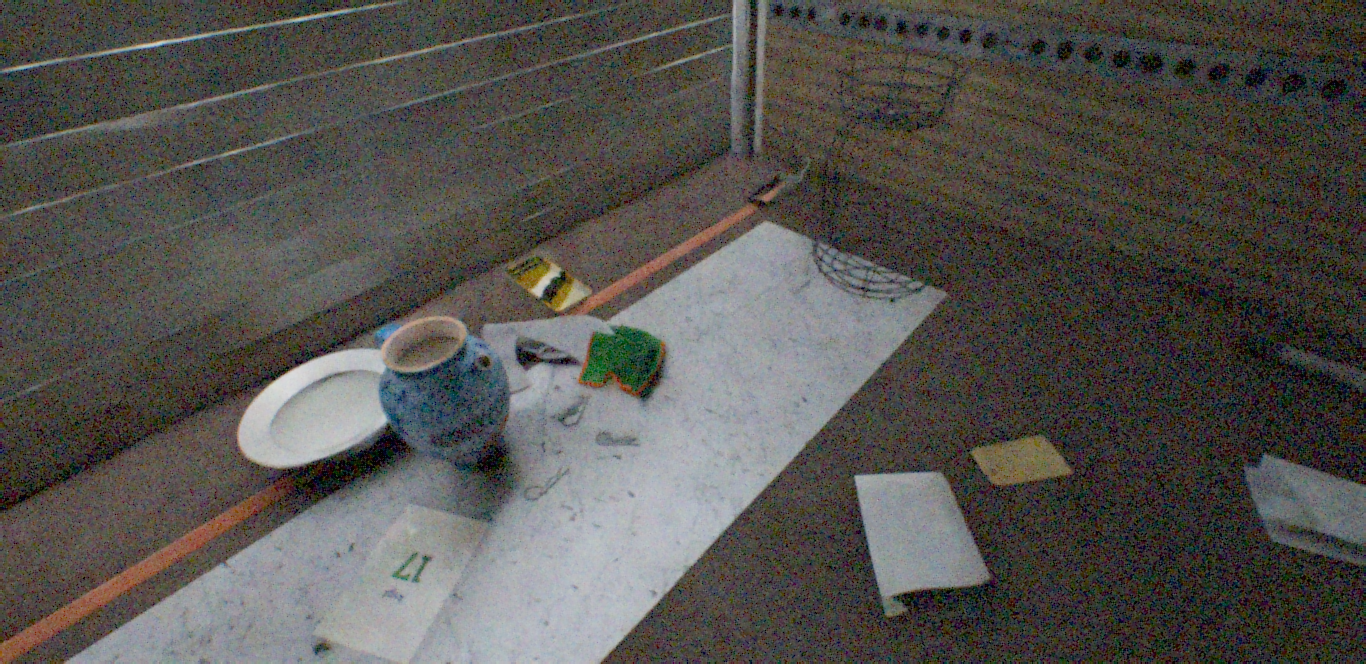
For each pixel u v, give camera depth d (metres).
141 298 0.839
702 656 0.644
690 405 0.936
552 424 0.914
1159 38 0.979
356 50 0.894
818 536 0.753
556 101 1.207
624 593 0.699
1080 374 0.968
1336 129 0.891
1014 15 1.105
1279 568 0.701
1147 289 1.145
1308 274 1.000
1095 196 1.166
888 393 0.947
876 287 1.174
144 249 0.812
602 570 0.723
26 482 0.830
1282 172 0.957
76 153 0.724
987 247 1.284
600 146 1.355
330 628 0.675
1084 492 0.792
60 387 0.814
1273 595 0.676
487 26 1.028
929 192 1.411
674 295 1.174
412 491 0.823
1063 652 0.636
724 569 0.722
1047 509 0.773
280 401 0.873
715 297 1.164
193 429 0.933
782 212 1.439
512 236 1.278
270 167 0.882
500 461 0.860
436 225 1.132
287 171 0.901
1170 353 1.001
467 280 1.245
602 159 1.377
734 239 1.344
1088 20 1.032
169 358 0.896
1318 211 0.951
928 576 0.665
